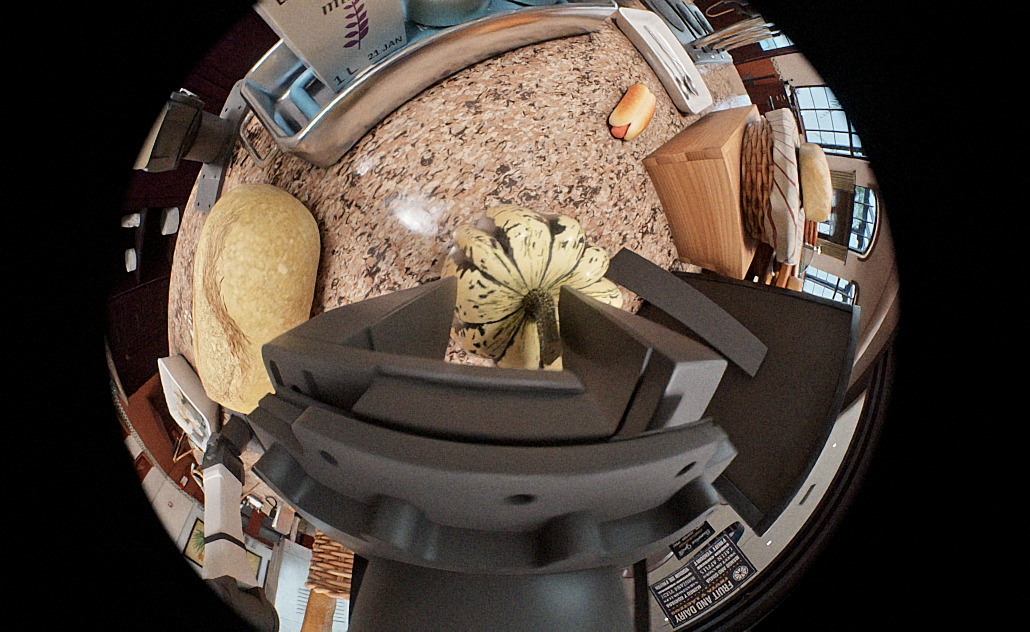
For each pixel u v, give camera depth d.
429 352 0.074
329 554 0.120
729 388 0.121
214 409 0.144
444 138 0.169
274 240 0.096
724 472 0.078
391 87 0.102
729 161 0.111
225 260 0.063
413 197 0.186
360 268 0.196
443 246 0.212
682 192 0.200
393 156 0.163
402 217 0.190
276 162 0.115
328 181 0.151
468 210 0.205
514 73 0.148
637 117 0.162
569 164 0.207
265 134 0.090
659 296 0.200
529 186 0.209
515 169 0.198
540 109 0.174
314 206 0.156
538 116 0.177
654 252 0.280
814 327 0.056
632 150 0.213
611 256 0.263
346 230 0.178
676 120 0.200
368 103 0.103
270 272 0.100
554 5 0.059
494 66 0.140
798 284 0.117
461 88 0.147
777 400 0.071
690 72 0.136
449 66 0.117
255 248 0.082
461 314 0.111
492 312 0.109
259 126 0.080
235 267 0.072
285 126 0.076
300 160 0.128
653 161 0.203
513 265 0.105
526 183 0.207
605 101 0.178
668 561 2.477
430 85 0.134
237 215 0.063
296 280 0.128
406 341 0.055
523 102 0.167
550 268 0.114
